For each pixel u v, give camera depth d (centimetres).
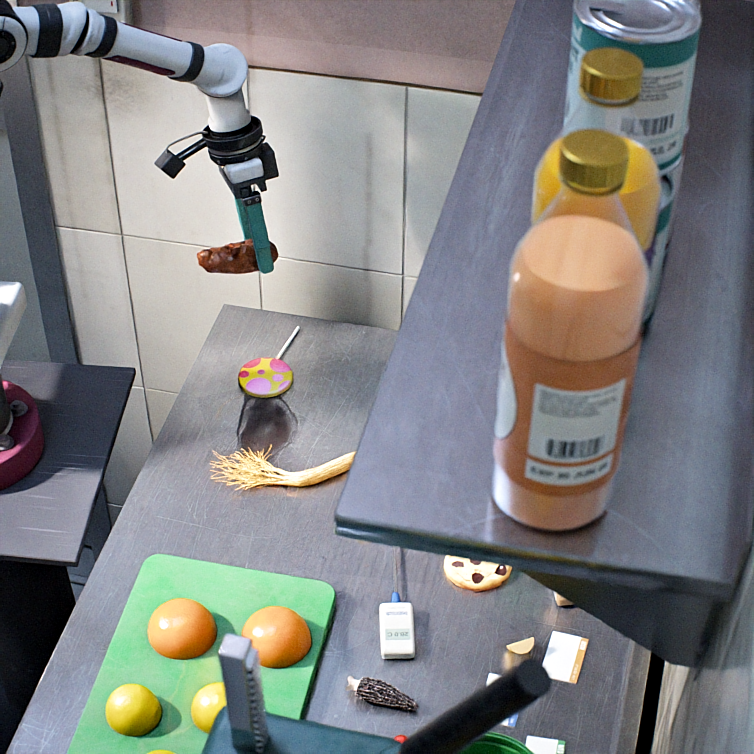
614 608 97.1
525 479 84.1
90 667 147.0
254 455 170.2
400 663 147.8
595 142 71.6
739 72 129.0
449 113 168.8
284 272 192.7
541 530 87.1
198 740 138.3
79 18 140.0
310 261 190.4
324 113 173.1
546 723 141.9
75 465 171.0
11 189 210.4
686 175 115.8
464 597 154.4
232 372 181.4
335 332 187.2
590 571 86.0
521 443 82.5
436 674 146.7
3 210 213.8
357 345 185.3
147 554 158.9
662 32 88.8
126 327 207.4
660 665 142.7
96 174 188.5
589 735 140.6
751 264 106.9
